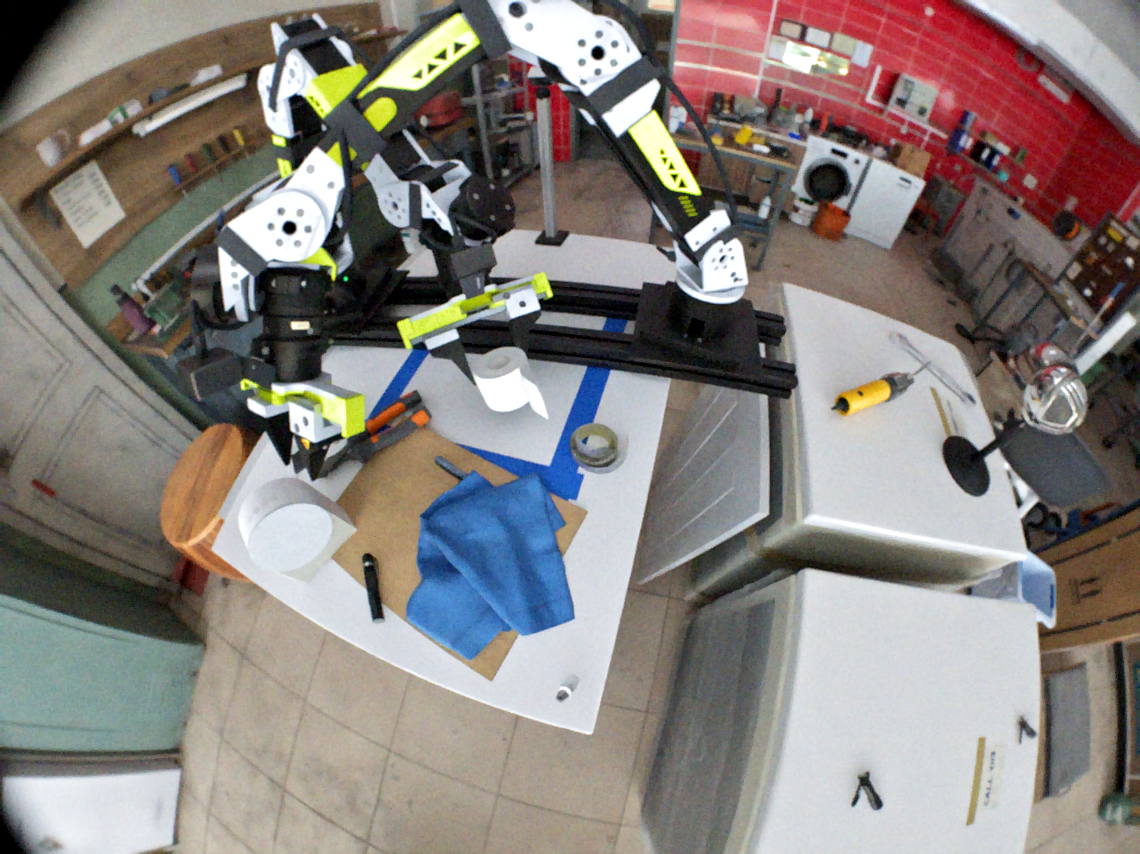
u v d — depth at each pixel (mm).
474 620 330
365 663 1011
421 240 339
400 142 277
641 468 441
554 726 974
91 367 521
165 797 430
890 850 227
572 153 3334
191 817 479
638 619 1166
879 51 2136
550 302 572
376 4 947
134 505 782
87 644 362
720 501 723
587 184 3010
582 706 306
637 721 993
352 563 356
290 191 149
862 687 350
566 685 228
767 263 2361
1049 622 774
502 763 897
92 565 562
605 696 1032
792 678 368
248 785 662
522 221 2538
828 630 390
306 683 934
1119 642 841
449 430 458
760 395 671
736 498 650
